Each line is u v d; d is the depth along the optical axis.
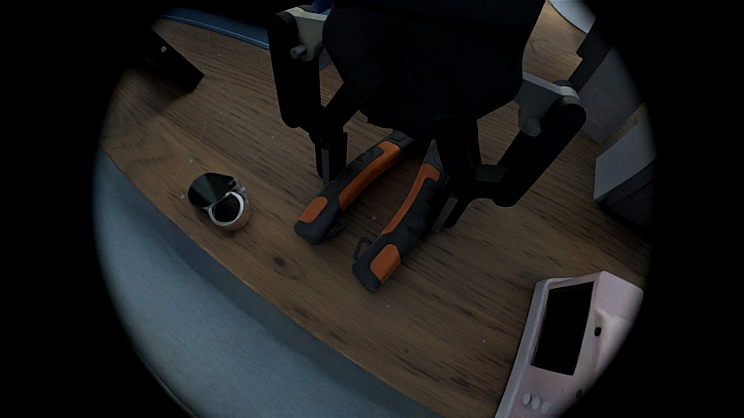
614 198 0.157
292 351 0.182
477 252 0.166
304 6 0.110
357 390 0.183
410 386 0.133
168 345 0.088
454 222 0.154
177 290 0.145
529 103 0.093
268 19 0.100
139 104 0.224
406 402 0.224
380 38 0.092
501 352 0.140
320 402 0.129
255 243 0.167
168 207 0.177
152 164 0.193
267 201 0.180
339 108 0.115
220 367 0.101
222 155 0.197
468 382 0.134
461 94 0.095
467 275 0.160
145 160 0.195
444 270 0.161
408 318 0.149
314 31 0.105
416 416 0.197
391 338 0.144
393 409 0.185
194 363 0.090
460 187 0.126
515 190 0.115
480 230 0.172
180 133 0.207
